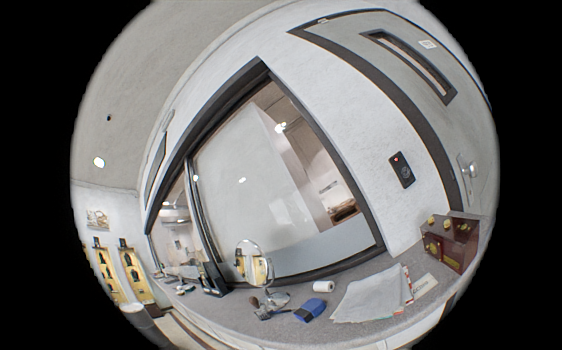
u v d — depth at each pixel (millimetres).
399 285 124
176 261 1668
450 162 186
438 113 208
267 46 565
